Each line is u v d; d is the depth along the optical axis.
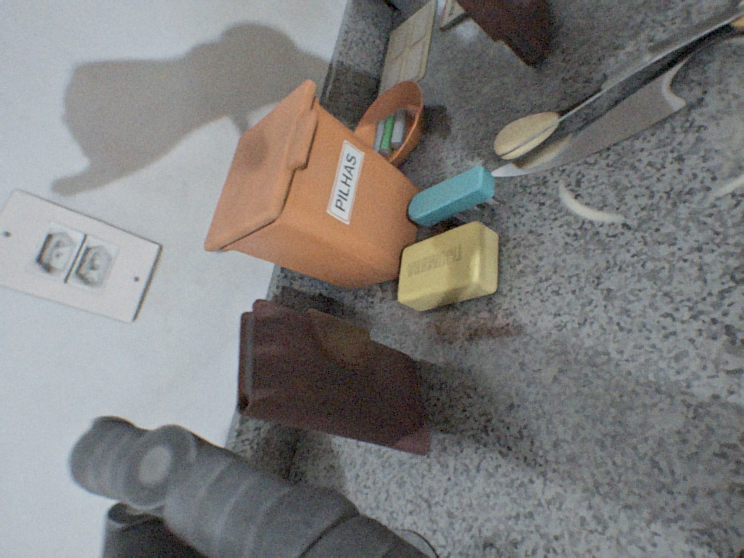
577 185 0.362
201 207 0.504
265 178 0.391
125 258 0.437
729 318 0.257
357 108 0.650
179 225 0.486
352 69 0.656
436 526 0.345
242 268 0.522
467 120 0.494
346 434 0.330
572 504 0.282
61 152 0.428
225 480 0.092
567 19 0.438
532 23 0.431
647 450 0.263
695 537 0.234
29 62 0.424
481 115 0.480
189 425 0.460
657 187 0.314
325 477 0.455
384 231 0.450
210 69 0.538
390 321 0.468
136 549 0.099
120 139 0.463
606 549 0.260
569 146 0.378
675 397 0.262
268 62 0.591
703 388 0.254
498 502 0.316
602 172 0.350
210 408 0.475
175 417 0.453
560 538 0.280
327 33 0.664
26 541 0.369
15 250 0.385
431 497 0.357
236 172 0.460
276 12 0.612
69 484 0.392
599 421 0.287
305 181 0.394
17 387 0.381
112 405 0.421
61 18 0.447
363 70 0.670
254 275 0.530
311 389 0.323
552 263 0.353
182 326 0.471
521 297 0.363
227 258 0.513
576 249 0.342
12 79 0.413
